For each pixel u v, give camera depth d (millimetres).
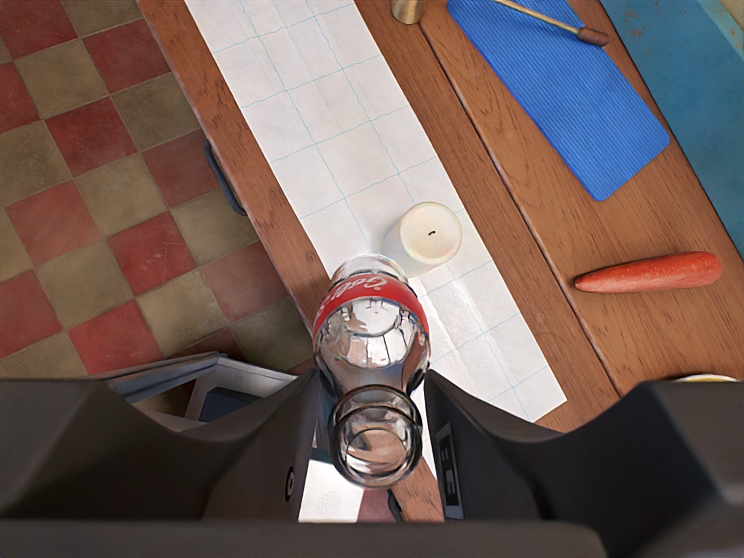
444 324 397
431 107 421
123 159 1207
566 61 450
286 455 99
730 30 382
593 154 442
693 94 428
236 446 68
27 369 1106
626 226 444
